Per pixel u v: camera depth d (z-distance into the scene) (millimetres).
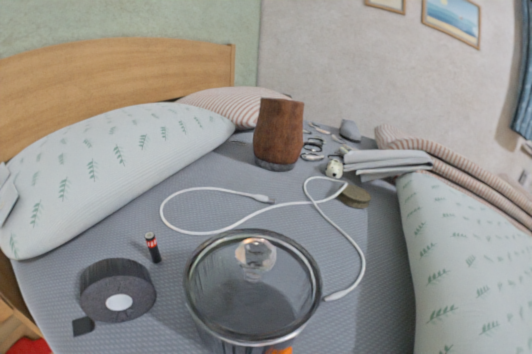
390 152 462
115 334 195
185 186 455
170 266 285
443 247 199
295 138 468
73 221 244
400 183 391
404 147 461
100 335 191
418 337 147
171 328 212
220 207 399
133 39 569
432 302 156
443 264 179
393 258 301
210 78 1052
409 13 681
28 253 193
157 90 792
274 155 490
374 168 450
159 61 725
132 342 191
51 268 252
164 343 196
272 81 1540
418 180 349
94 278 162
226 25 1000
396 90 1084
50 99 424
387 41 912
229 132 559
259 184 472
